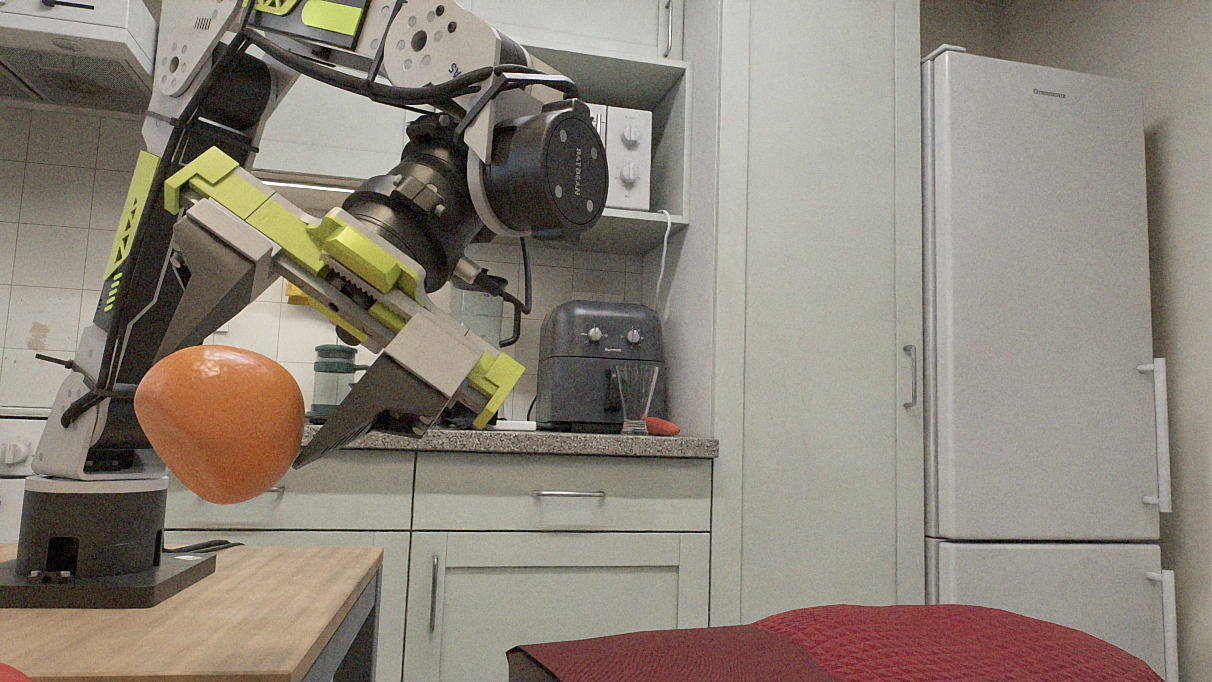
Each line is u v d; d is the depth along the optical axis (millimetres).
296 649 470
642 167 1914
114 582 564
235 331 2004
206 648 466
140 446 618
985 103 1827
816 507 1715
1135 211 1898
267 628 514
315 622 533
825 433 1737
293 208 394
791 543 1694
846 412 1754
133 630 498
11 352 1885
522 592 1553
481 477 1550
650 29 2018
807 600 1690
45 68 1639
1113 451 1816
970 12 2635
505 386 397
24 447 1347
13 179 1921
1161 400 1790
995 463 1741
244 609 561
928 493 1783
